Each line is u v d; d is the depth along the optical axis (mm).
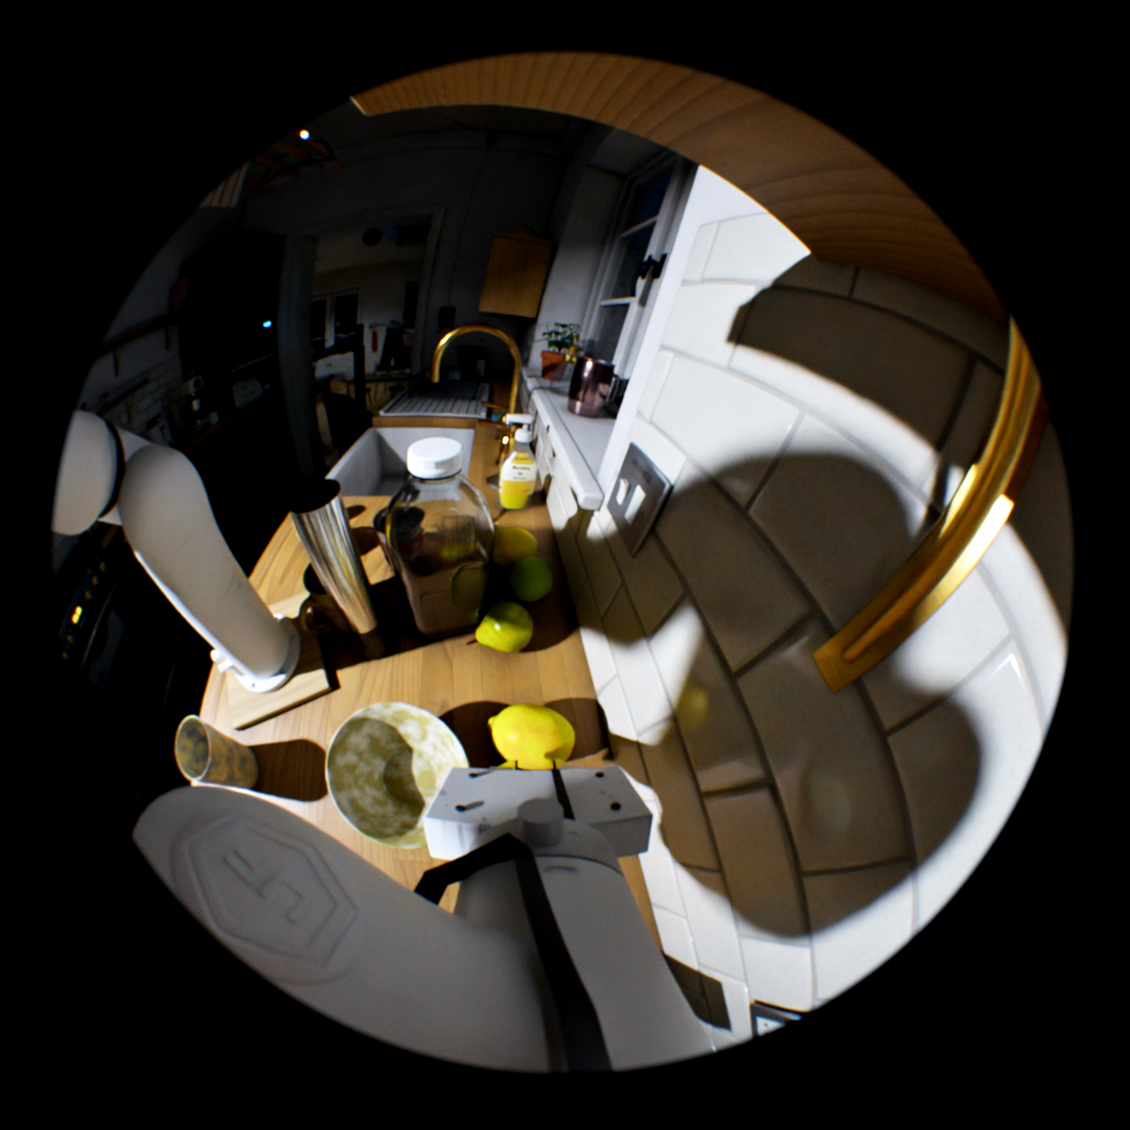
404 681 319
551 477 634
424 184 561
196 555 114
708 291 150
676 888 146
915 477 55
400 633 364
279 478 1543
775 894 64
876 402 65
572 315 907
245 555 1203
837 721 85
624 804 132
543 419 592
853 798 59
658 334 234
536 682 367
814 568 111
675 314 195
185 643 581
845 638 84
